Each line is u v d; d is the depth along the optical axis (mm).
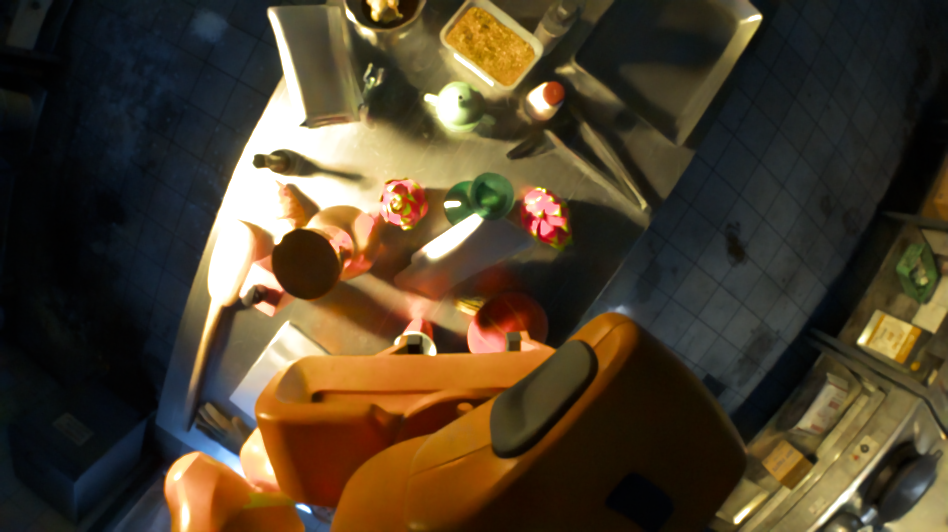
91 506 1333
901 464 1115
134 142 1420
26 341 1697
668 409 74
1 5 860
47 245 1535
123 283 1601
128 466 1642
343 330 789
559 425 71
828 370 1581
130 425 1572
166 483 447
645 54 646
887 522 1019
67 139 1393
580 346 84
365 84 649
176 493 434
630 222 735
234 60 1350
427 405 141
